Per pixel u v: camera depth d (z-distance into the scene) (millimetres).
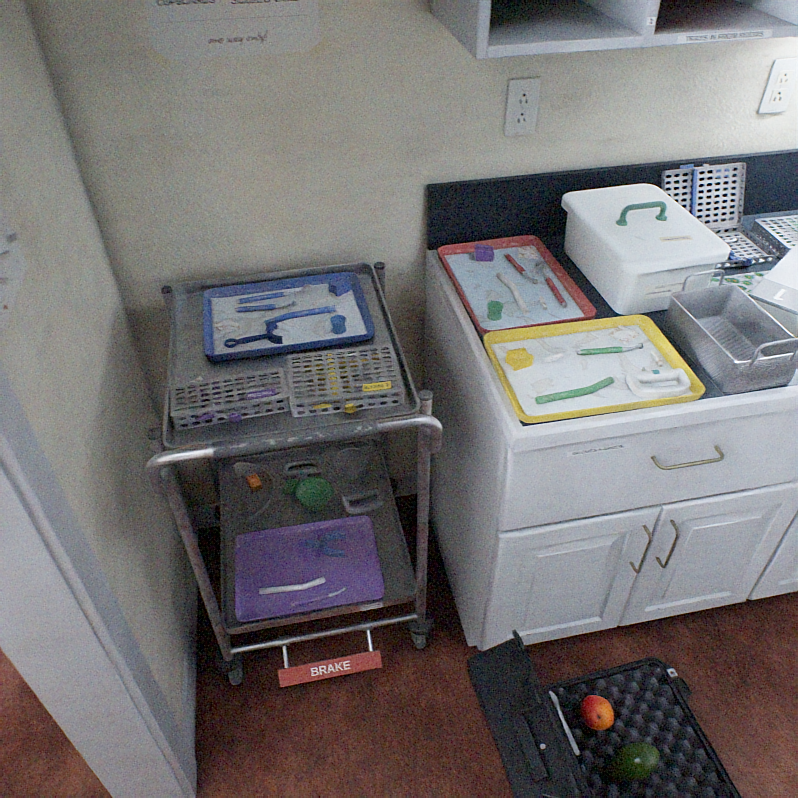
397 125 1433
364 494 1815
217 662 1629
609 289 1422
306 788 1546
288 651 1791
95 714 1216
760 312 1301
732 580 1684
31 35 1175
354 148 1446
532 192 1574
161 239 1490
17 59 1087
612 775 1487
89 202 1401
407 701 1691
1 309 876
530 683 1344
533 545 1401
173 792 1479
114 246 1479
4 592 964
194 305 1513
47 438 987
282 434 1101
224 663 1627
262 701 1693
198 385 1258
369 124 1420
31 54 1160
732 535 1534
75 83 1265
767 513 1516
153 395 1751
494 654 1419
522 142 1513
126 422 1451
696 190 1619
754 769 1568
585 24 1172
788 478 1430
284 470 1880
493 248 1572
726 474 1376
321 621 1854
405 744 1615
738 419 1272
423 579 1577
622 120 1526
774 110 1579
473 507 1524
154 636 1434
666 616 1720
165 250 1508
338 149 1441
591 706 1554
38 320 1018
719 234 1663
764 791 1534
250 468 1880
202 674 1746
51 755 1603
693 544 1525
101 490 1209
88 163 1359
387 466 1976
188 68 1286
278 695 1704
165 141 1362
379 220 1564
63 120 1297
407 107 1414
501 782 1552
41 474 901
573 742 1561
